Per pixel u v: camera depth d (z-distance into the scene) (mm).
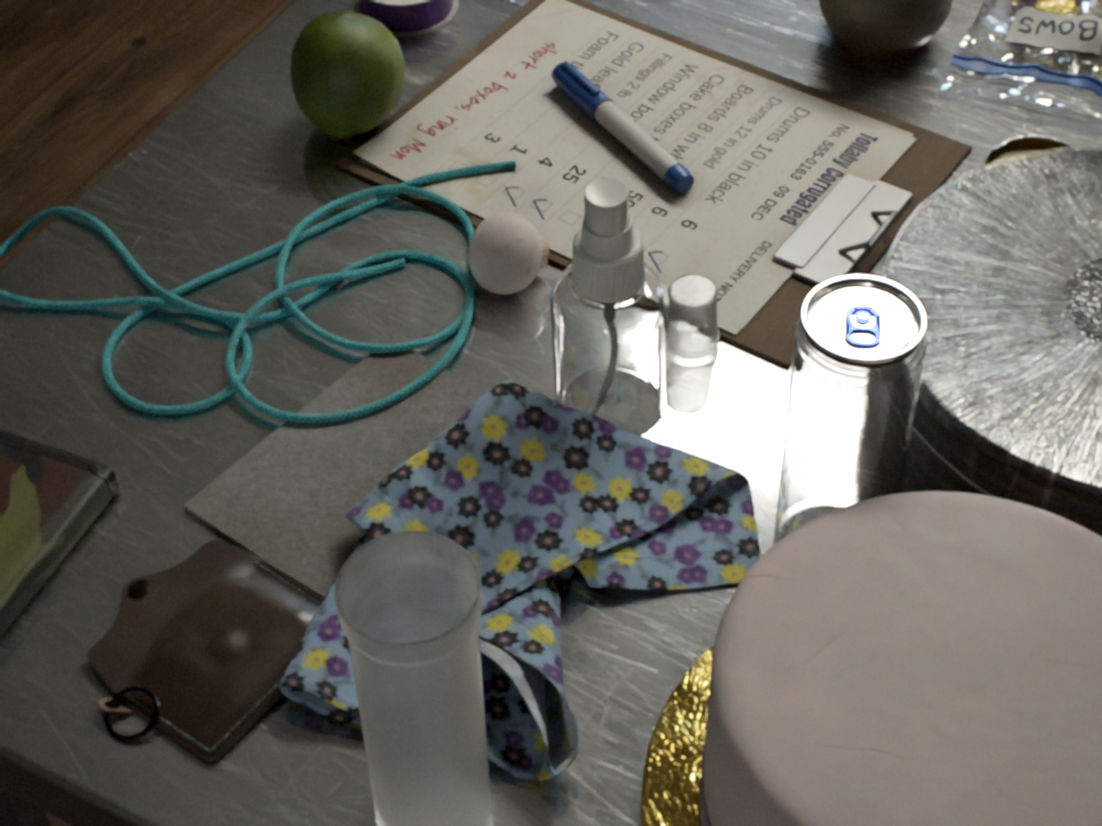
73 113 2675
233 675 882
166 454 992
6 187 2563
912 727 732
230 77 1221
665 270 1079
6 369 1038
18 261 1100
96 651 898
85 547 949
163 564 940
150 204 1134
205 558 933
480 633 881
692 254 1088
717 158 1148
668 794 829
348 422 1001
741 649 759
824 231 1095
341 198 1124
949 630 764
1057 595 776
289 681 869
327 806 842
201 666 887
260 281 1085
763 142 1158
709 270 1078
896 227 1103
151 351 1046
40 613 920
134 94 2703
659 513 942
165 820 839
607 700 879
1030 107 1184
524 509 927
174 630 901
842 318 831
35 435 1003
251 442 997
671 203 1120
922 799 710
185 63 2753
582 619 912
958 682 746
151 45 2786
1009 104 1187
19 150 2618
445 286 1079
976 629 764
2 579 912
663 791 830
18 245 2480
